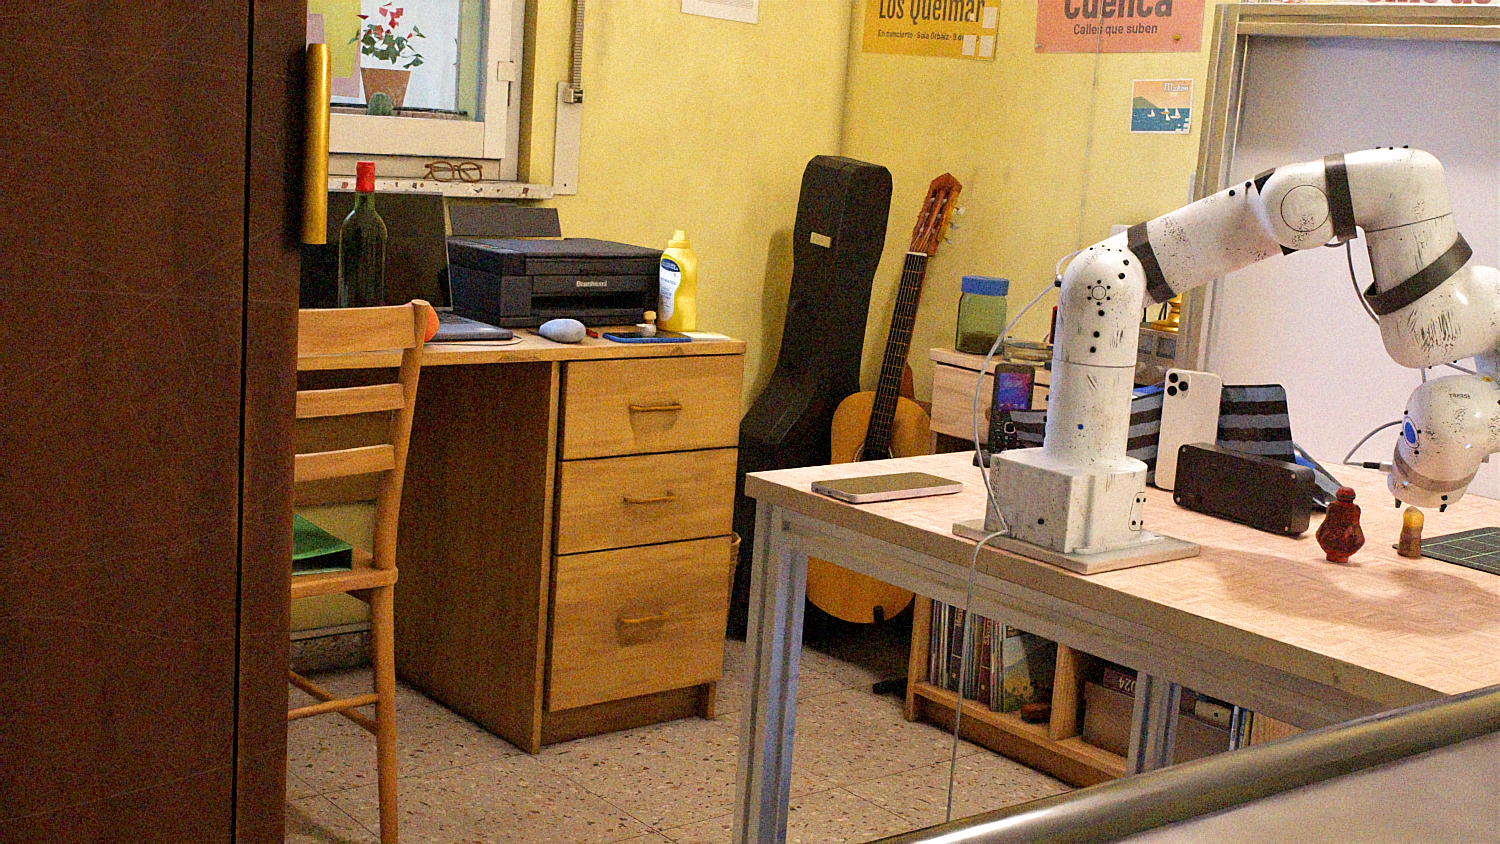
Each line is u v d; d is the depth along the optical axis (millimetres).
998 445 2214
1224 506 1964
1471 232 2196
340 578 2649
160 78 554
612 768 3204
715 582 3412
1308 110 2358
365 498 3532
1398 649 1505
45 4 529
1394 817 339
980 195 3896
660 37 3859
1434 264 1634
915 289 3814
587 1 3729
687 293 3380
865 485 1959
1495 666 1476
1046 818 314
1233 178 2442
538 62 3682
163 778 597
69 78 537
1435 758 373
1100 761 3193
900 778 3257
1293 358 2397
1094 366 1725
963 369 3382
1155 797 329
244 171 577
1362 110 2298
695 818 3008
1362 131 2300
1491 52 2163
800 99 4132
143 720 589
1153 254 1802
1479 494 2209
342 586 2651
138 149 554
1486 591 1728
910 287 3822
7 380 542
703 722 3474
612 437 3198
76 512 563
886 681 3731
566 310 3346
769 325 4198
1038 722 3374
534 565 3193
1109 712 3235
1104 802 323
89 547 567
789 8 4064
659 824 2972
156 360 570
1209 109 2428
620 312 3424
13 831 569
